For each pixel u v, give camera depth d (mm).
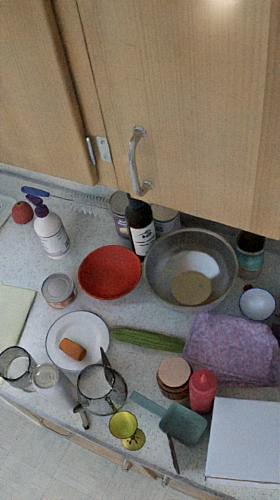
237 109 433
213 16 357
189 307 955
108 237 1209
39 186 1352
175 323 1045
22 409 1403
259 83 395
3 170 1404
